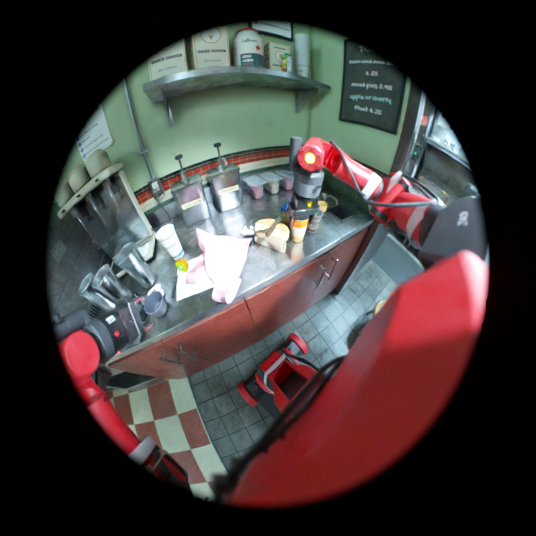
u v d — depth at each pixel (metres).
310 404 0.105
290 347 0.912
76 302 0.268
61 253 0.216
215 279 0.463
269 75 0.359
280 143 0.849
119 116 0.265
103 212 0.375
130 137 0.374
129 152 0.418
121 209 0.450
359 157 0.642
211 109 0.514
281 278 0.574
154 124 0.411
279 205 0.783
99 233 0.419
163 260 0.561
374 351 0.061
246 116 0.627
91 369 0.082
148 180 0.578
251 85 0.479
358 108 0.456
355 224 0.664
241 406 0.818
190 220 0.686
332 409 0.056
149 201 0.651
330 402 0.069
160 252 0.597
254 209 0.766
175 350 0.494
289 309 0.885
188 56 0.226
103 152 0.230
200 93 0.423
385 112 0.352
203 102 0.466
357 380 0.056
